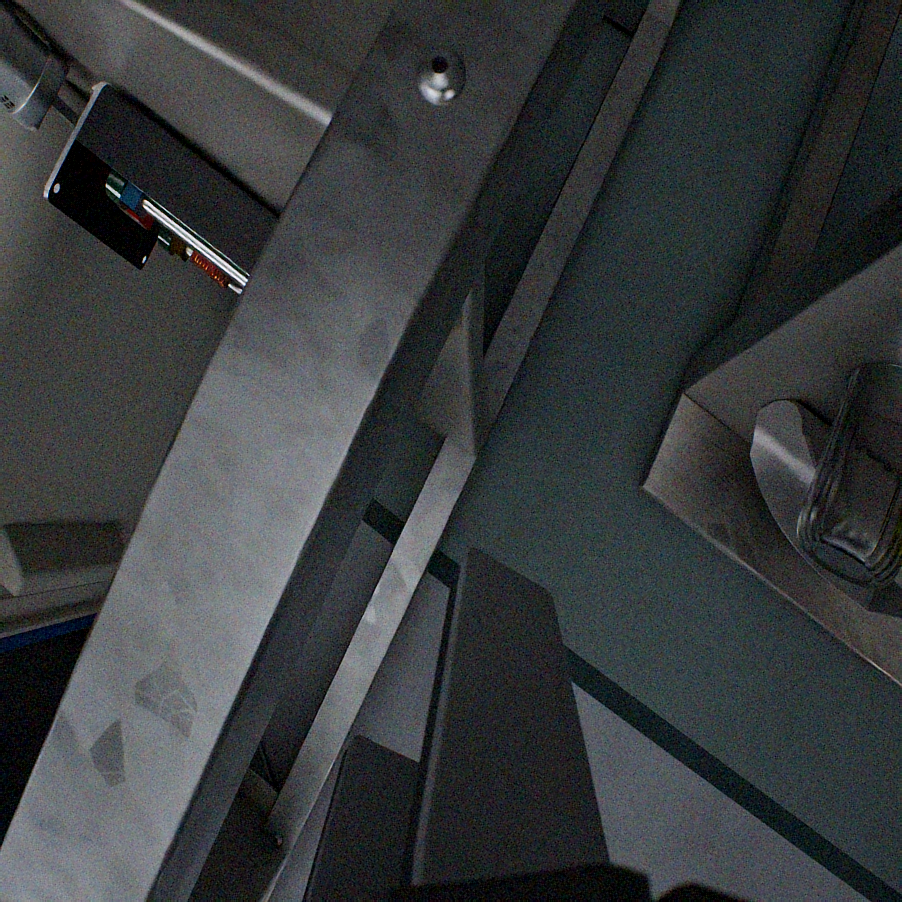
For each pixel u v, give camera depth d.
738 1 0.581
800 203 0.487
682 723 0.524
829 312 0.301
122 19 0.127
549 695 0.090
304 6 0.115
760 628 0.525
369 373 0.103
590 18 0.127
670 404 0.551
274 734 0.554
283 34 0.114
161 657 0.101
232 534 0.102
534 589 0.107
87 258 0.269
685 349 0.554
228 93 0.128
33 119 0.192
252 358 0.105
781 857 0.505
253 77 0.114
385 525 0.562
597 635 0.538
